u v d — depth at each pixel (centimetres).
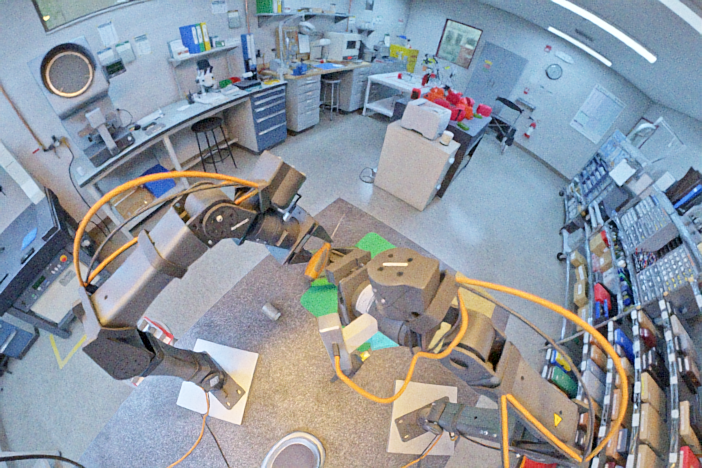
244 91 187.3
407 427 59.8
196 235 23.9
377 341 72.3
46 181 116.5
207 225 23.5
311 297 77.4
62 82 65.9
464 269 213.9
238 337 69.4
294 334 71.7
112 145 116.9
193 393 59.0
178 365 37.2
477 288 85.7
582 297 180.4
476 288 85.7
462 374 25.5
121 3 69.7
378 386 67.2
